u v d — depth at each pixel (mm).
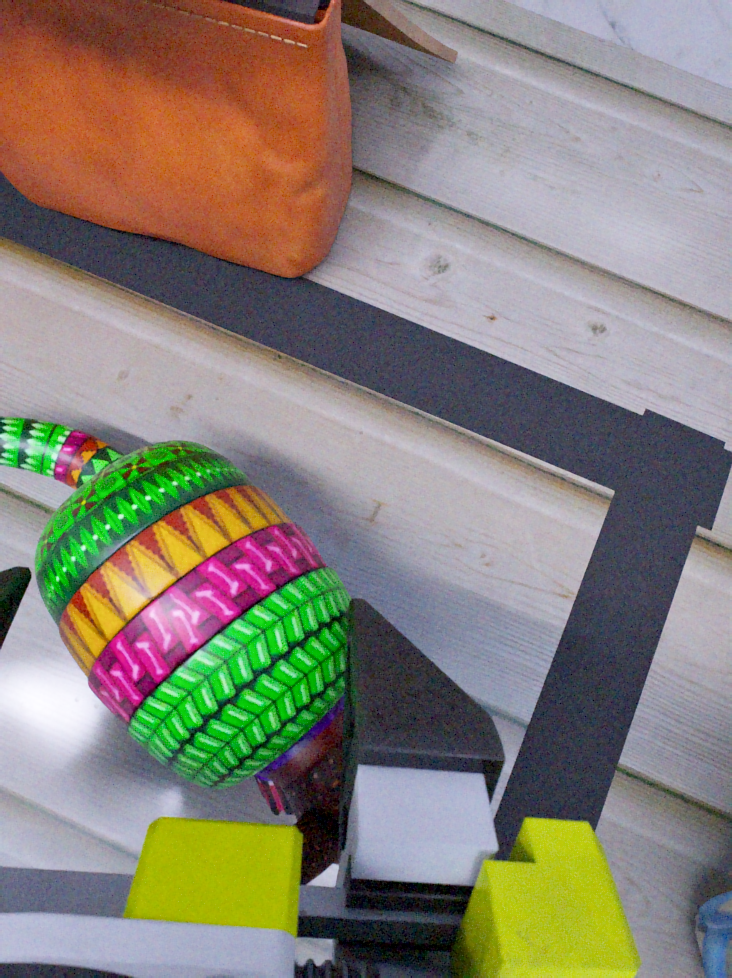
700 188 281
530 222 275
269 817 222
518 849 117
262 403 254
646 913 220
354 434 252
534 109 287
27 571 170
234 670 154
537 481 251
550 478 251
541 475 251
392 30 224
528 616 240
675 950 218
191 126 195
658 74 293
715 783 229
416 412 255
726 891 222
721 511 250
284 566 167
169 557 156
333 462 250
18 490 244
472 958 109
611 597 242
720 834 226
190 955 86
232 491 174
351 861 116
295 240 229
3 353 255
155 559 156
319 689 163
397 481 249
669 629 240
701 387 261
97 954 84
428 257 270
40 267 263
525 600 241
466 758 120
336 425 253
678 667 237
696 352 264
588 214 276
